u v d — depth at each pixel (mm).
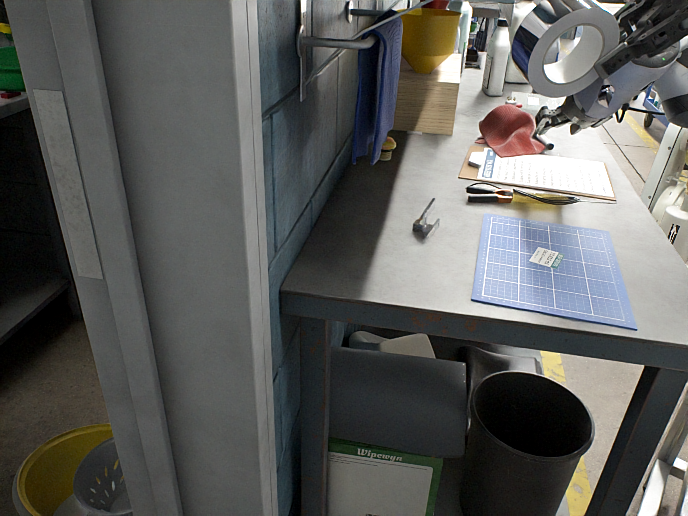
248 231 595
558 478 1040
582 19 587
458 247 921
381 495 1138
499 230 974
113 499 1292
